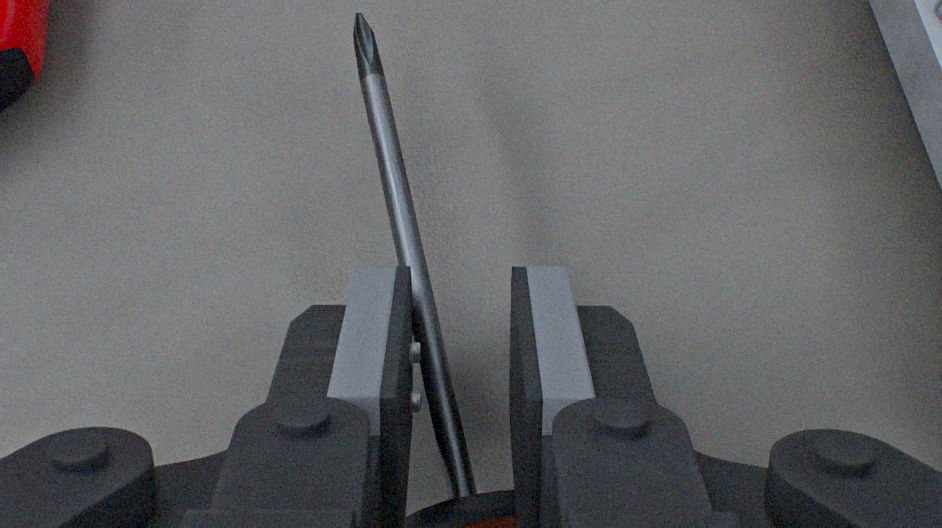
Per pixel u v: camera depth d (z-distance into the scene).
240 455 0.105
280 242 0.170
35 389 0.159
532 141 0.180
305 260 0.170
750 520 0.105
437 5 0.188
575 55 0.186
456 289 0.170
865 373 0.171
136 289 0.166
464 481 0.145
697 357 0.169
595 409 0.110
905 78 0.179
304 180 0.174
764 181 0.181
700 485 0.101
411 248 0.157
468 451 0.161
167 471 0.112
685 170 0.181
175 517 0.105
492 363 0.166
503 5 0.189
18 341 0.162
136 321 0.164
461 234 0.173
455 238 0.173
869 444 0.104
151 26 0.182
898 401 0.170
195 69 0.180
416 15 0.187
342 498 0.099
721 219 0.178
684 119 0.184
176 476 0.111
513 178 0.177
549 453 0.115
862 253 0.178
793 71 0.189
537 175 0.178
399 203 0.159
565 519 0.092
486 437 0.162
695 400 0.167
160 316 0.165
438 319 0.154
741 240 0.177
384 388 0.119
